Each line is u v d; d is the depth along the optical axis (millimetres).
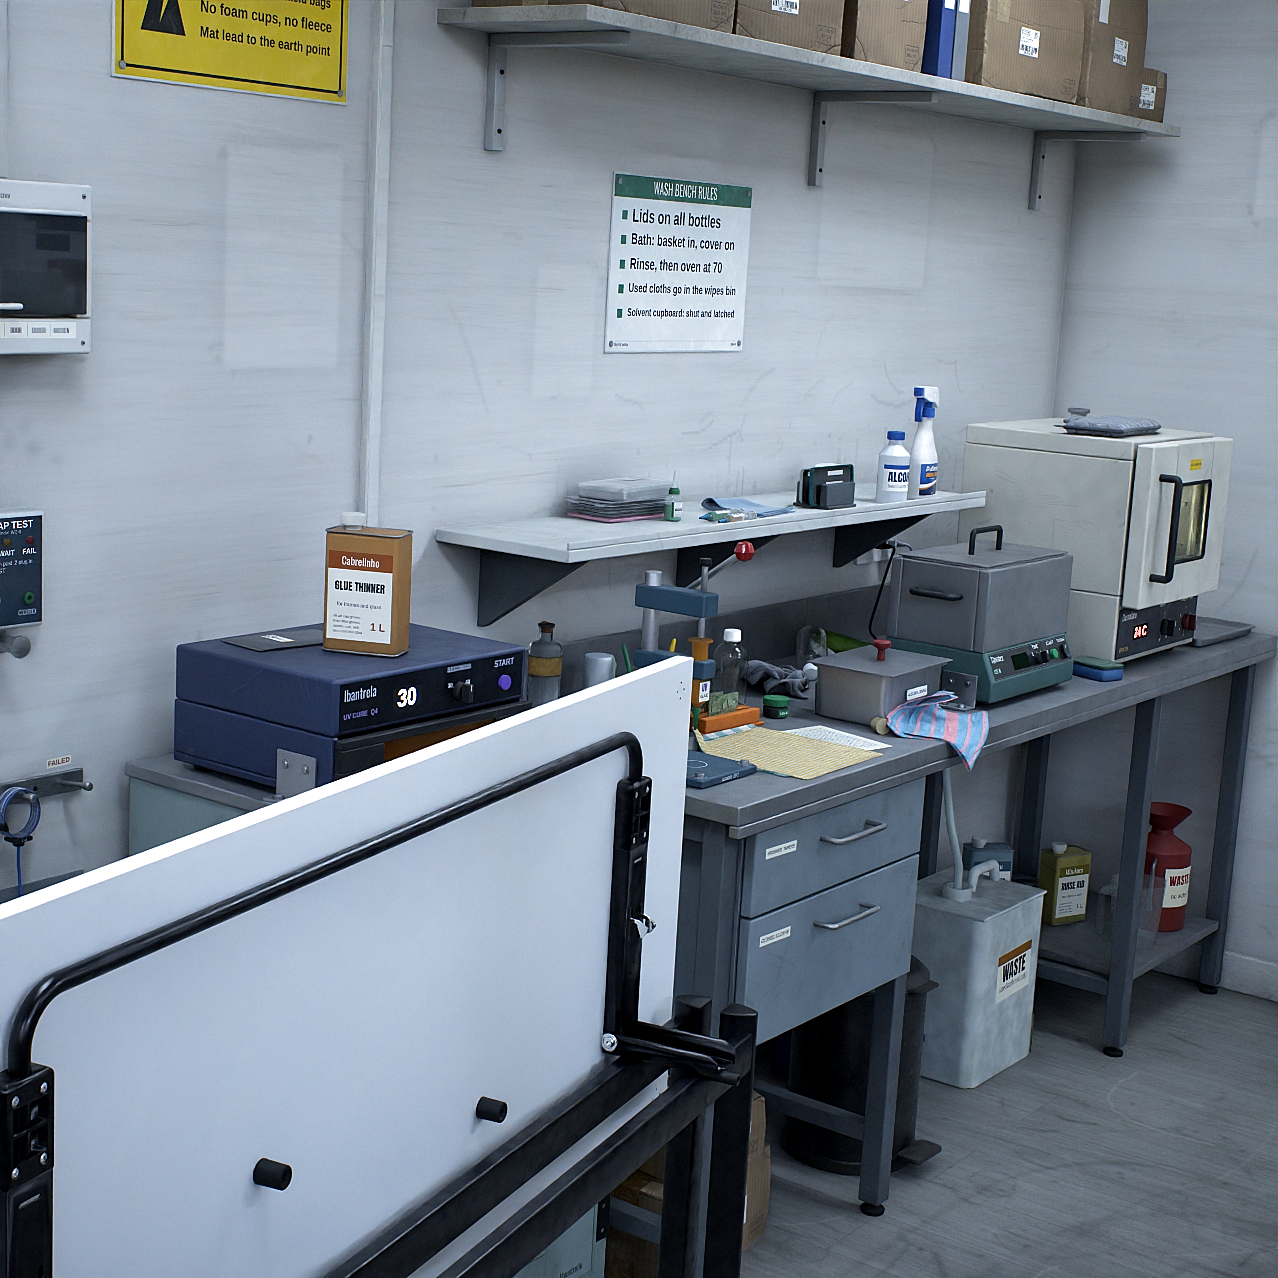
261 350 2960
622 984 2441
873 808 3348
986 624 3739
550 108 3383
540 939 2275
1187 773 4941
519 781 2140
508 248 3353
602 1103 2377
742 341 3925
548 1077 2339
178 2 2744
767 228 3939
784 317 4033
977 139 4539
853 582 4404
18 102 2575
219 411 2915
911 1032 3797
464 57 3202
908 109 4286
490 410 3379
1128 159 4855
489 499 3411
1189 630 4460
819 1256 3494
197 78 2789
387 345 3164
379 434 3156
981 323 4685
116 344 2753
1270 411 4722
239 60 2842
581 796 2323
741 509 3652
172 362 2834
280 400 3005
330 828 1854
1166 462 4115
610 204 3546
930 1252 3530
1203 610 4871
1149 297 4863
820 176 4022
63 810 2802
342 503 3139
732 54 3361
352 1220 1980
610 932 2437
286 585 3071
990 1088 4252
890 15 3667
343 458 3126
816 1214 3647
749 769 3192
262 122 2897
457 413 3316
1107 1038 4462
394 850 1962
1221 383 4783
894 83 3728
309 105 2962
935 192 4428
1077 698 3919
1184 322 4819
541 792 2230
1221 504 4387
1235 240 4726
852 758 3332
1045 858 4747
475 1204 2115
